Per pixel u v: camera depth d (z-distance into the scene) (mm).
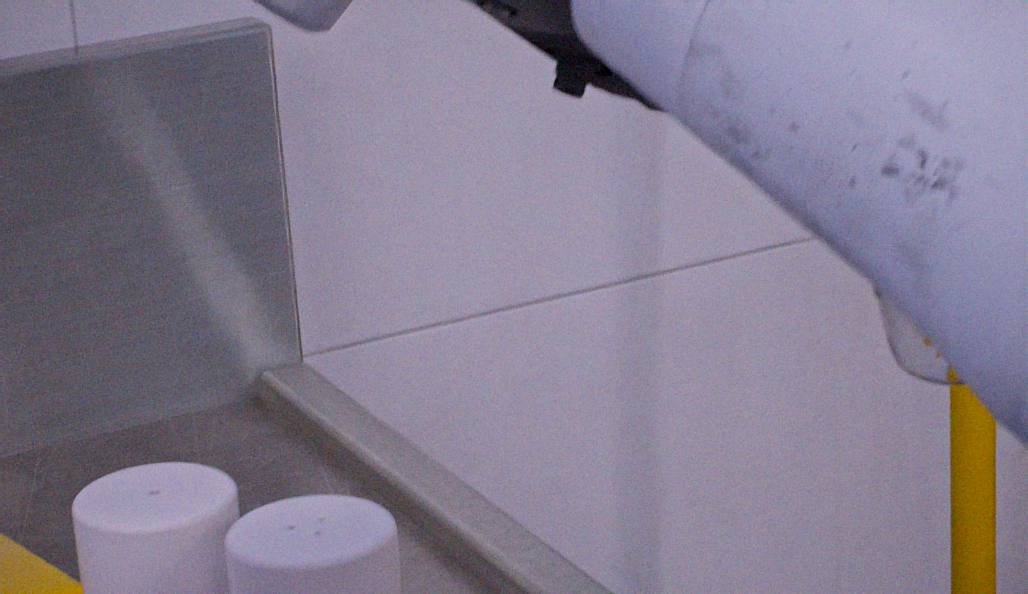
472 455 1146
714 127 400
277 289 1045
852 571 1262
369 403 1116
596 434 1173
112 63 989
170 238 1018
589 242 1144
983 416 1085
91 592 697
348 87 1071
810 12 379
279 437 1011
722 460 1209
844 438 1238
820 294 1209
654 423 1186
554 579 848
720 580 1227
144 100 998
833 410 1230
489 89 1101
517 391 1148
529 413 1154
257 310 1044
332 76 1067
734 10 386
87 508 696
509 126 1111
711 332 1187
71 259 1002
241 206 1029
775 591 1244
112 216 1005
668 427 1190
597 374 1165
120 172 1002
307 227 1080
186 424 1031
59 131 986
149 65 995
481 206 1115
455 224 1111
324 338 1097
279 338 1052
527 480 1163
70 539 933
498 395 1144
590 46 420
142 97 998
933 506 1274
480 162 1109
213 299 1034
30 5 1001
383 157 1087
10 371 1003
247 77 1015
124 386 1026
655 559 1206
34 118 980
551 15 499
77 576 903
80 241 1002
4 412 1006
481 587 874
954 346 380
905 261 380
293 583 656
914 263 379
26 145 982
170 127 1006
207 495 698
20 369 1005
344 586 658
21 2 999
